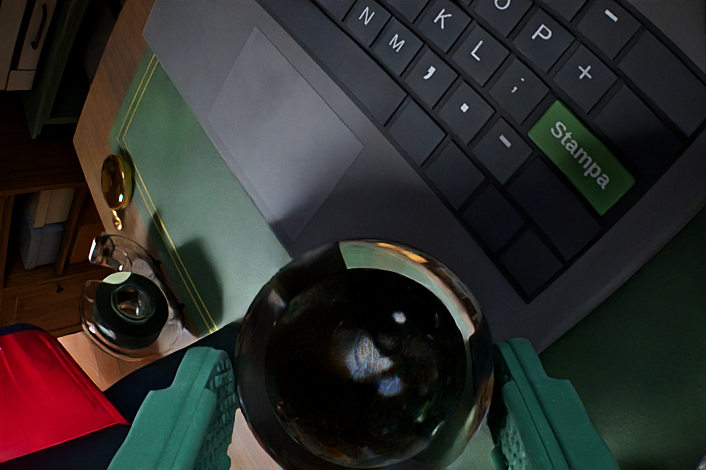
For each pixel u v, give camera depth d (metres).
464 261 0.194
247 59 0.257
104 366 2.438
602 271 0.159
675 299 0.156
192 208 0.335
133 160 0.383
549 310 0.174
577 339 0.184
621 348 0.172
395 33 0.198
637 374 0.168
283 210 0.253
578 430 0.094
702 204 0.134
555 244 0.168
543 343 0.177
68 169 1.356
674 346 0.157
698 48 0.125
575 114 0.158
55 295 1.764
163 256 0.369
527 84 0.166
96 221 1.653
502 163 0.177
